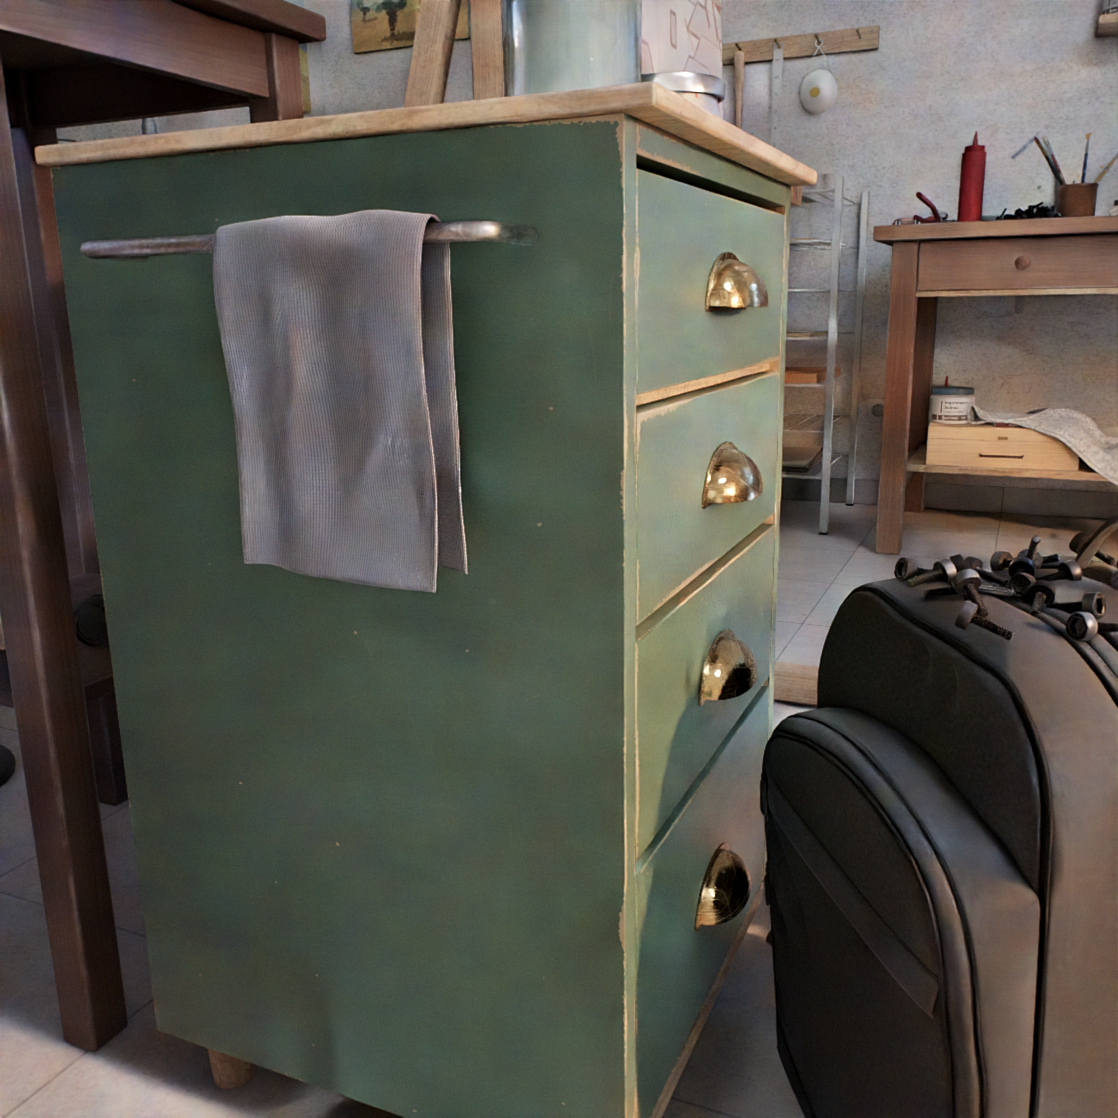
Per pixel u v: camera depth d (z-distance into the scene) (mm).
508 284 574
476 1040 707
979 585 659
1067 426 2579
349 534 590
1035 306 2960
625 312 551
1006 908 564
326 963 750
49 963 1035
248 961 784
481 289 582
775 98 3087
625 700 603
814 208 3145
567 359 570
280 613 695
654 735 658
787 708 1651
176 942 813
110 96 1120
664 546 645
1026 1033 576
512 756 643
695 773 756
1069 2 2767
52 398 1239
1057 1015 577
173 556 723
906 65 2958
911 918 595
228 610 713
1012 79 2860
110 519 740
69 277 705
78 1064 896
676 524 664
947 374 3095
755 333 810
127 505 730
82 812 873
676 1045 770
